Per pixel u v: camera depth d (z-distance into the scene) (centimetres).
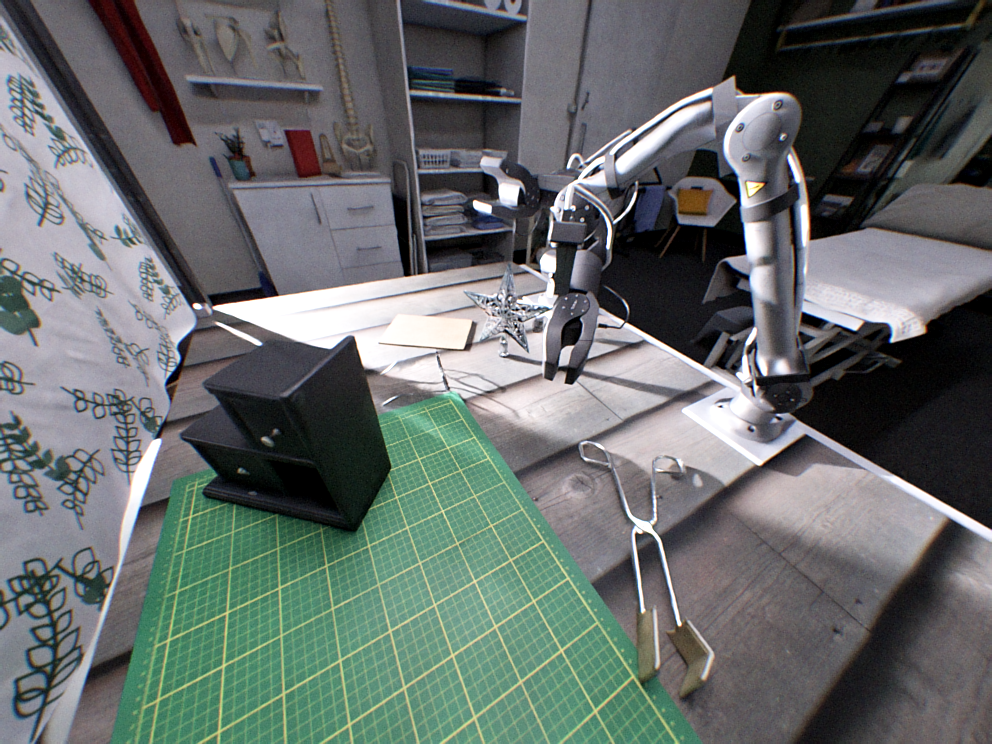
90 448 40.6
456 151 207.4
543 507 44.3
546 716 28.4
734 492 47.1
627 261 355.3
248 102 184.6
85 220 55.4
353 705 28.6
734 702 29.7
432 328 81.0
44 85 54.2
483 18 180.5
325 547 39.0
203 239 209.6
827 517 44.4
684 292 291.6
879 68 285.5
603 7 236.2
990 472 142.5
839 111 312.4
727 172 39.2
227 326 79.5
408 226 227.2
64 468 35.9
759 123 34.7
